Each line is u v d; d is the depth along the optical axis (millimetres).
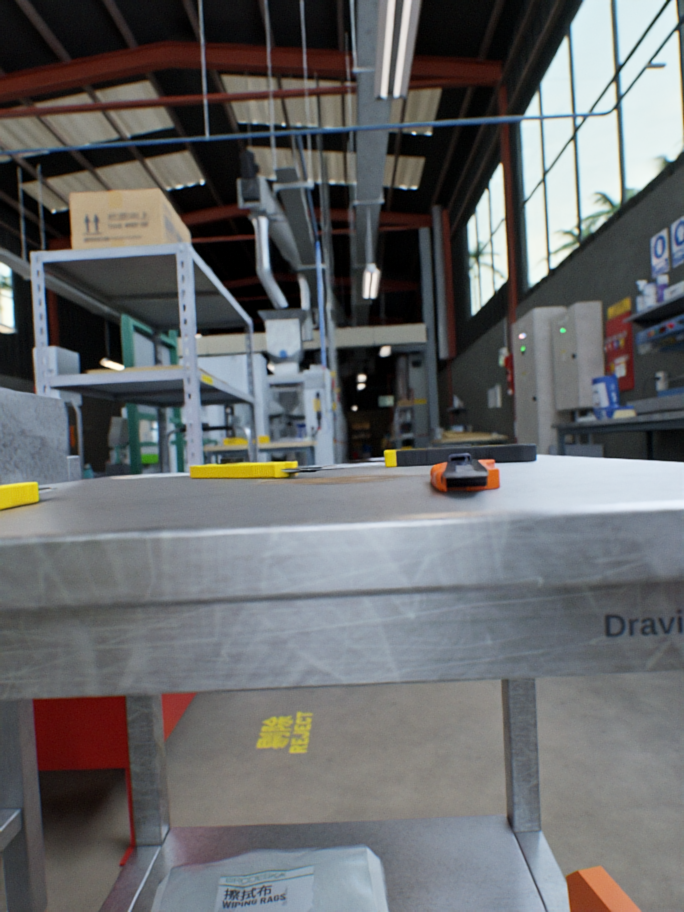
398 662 234
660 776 1169
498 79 7307
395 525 204
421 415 14325
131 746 755
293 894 555
